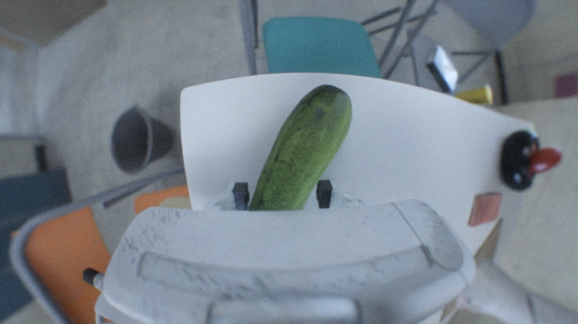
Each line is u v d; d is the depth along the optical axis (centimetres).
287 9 76.7
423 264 5.8
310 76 15.1
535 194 24.2
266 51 41.6
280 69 42.6
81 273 17.2
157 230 7.8
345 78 15.4
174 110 80.4
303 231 8.3
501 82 100.1
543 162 11.2
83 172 75.0
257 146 15.6
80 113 67.6
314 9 77.9
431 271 5.0
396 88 16.0
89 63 61.9
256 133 15.4
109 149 77.0
